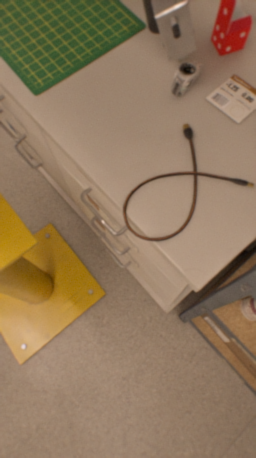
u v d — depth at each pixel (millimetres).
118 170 589
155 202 562
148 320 1367
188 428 1224
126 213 557
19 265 1027
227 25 616
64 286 1424
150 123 623
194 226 542
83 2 746
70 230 1533
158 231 542
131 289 1417
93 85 663
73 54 692
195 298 1391
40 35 715
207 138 604
